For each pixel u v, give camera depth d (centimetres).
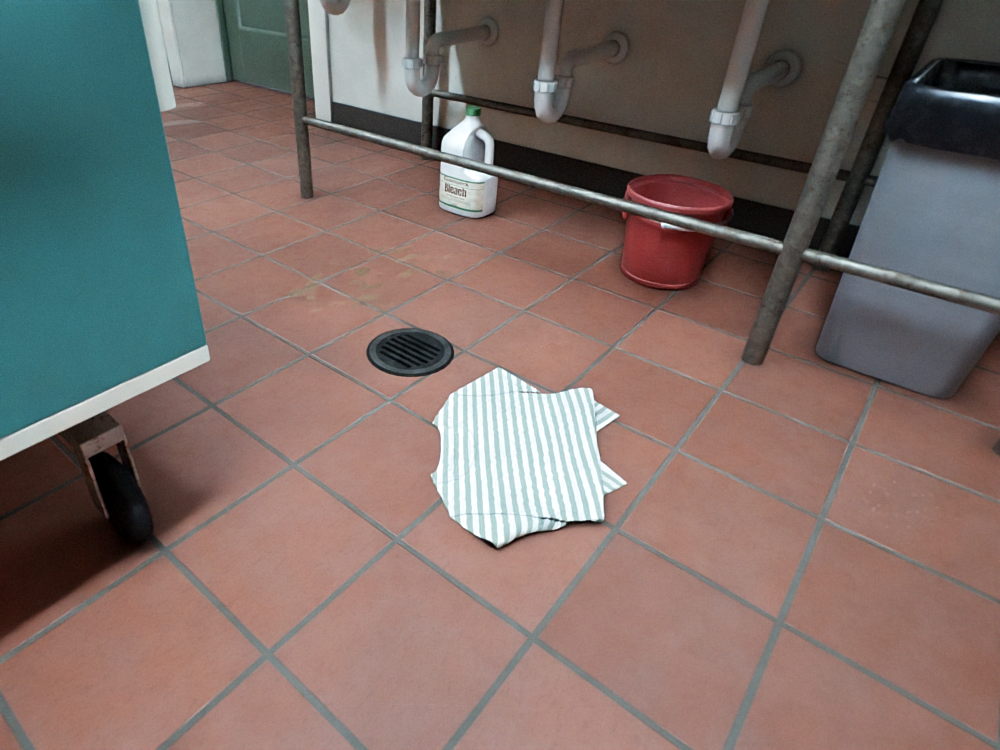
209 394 103.1
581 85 177.2
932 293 93.3
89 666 64.5
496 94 196.0
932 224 96.9
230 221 165.3
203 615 69.7
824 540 81.1
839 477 91.0
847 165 144.3
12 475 86.6
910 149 94.7
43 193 47.5
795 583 75.5
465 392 105.1
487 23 186.5
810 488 88.9
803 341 122.4
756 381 110.6
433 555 77.4
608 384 108.6
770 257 155.5
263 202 177.6
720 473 91.0
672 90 162.2
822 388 109.4
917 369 107.3
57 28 44.2
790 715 62.4
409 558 76.9
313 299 131.0
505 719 61.3
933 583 76.1
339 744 59.0
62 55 45.0
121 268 54.5
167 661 65.2
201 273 139.6
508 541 78.4
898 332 106.6
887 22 83.9
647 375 111.2
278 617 69.8
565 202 184.6
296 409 100.5
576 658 66.8
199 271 140.4
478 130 163.6
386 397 103.8
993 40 121.0
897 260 102.1
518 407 102.1
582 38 171.7
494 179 169.0
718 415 102.3
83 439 68.0
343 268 143.7
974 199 92.4
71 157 48.0
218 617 69.6
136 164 52.1
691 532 81.6
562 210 178.9
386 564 76.1
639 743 59.8
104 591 71.9
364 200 181.3
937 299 100.9
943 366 104.6
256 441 93.9
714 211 126.9
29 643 66.4
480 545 78.9
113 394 58.5
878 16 84.0
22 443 53.5
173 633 67.8
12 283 48.2
